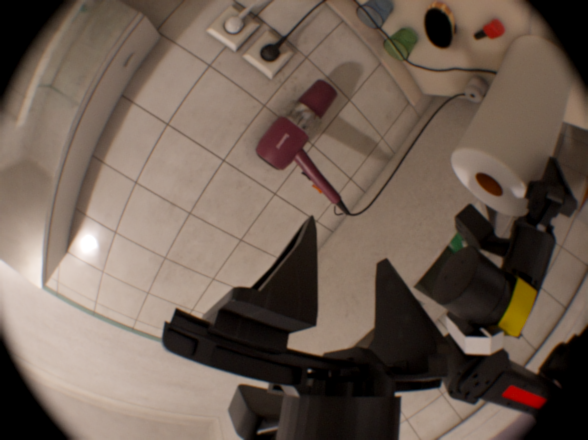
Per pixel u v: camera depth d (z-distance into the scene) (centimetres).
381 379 7.3
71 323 50.4
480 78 32.4
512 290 13.6
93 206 41.4
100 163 38.5
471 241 21.1
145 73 34.4
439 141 52.0
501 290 13.6
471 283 14.2
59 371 56.1
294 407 7.2
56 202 27.7
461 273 16.2
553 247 13.2
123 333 59.8
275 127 41.7
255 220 58.5
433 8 24.3
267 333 7.7
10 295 35.2
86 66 19.4
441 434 39.1
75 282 46.2
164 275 56.2
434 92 50.8
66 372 57.9
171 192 47.9
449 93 46.1
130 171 42.2
